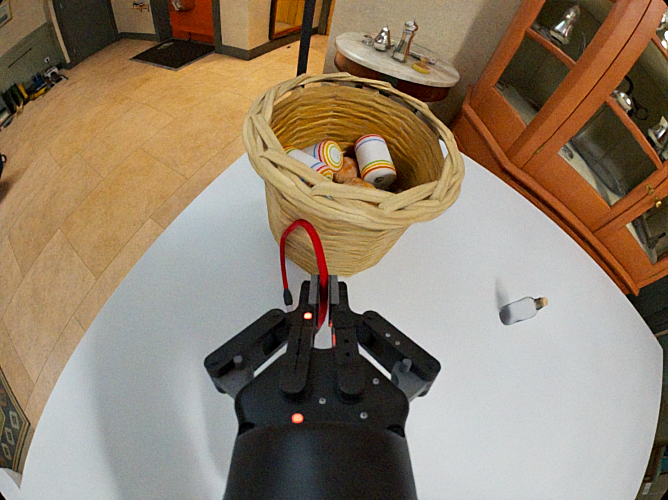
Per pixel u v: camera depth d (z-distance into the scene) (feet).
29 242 3.115
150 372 0.906
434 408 1.055
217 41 6.679
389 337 0.450
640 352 1.443
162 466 0.718
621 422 1.046
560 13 1.359
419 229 1.514
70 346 2.675
